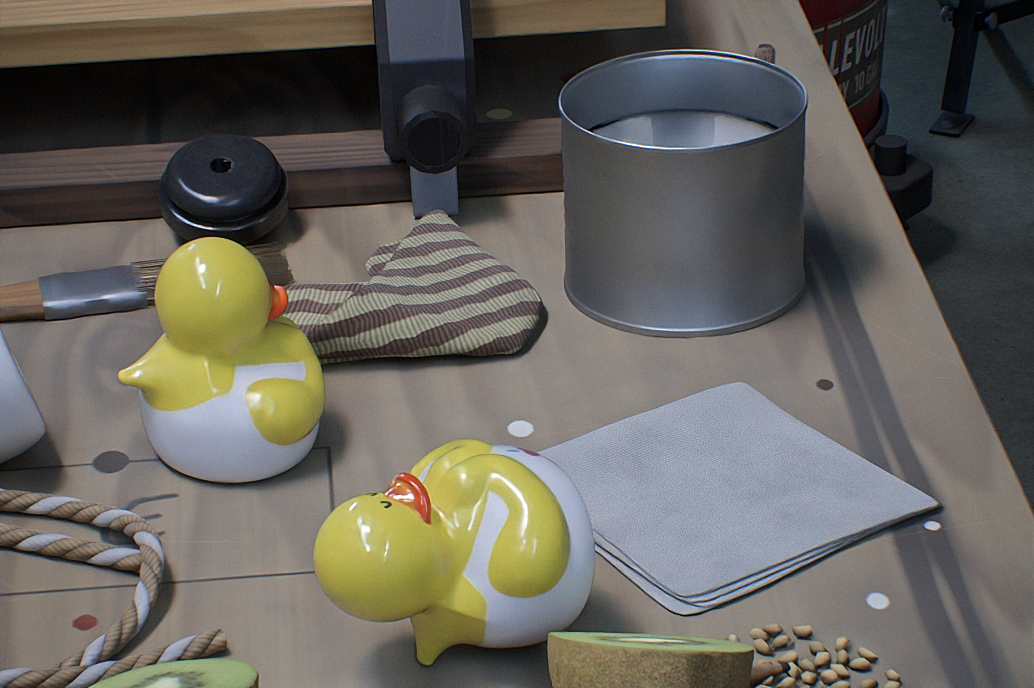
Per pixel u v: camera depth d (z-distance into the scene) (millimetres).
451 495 893
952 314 2690
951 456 1016
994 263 2776
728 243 1082
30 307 1122
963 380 1062
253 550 978
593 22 1218
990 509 986
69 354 1101
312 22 1208
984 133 3030
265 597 953
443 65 1173
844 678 903
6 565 975
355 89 1307
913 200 2684
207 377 1001
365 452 1031
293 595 953
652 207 1075
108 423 1055
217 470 1008
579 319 1112
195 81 1321
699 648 848
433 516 891
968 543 968
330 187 1199
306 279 1148
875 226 1173
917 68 3181
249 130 1273
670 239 1079
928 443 1024
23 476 1024
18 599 956
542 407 1055
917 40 3248
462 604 891
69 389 1077
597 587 952
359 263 1159
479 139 1213
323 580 885
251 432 1000
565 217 1119
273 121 1280
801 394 1057
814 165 1224
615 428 1021
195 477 1015
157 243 1180
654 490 997
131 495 1011
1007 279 2746
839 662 907
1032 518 980
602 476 1002
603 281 1100
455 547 890
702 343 1093
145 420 1023
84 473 1025
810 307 1115
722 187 1071
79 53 1205
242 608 948
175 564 972
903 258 1148
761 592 946
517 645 904
